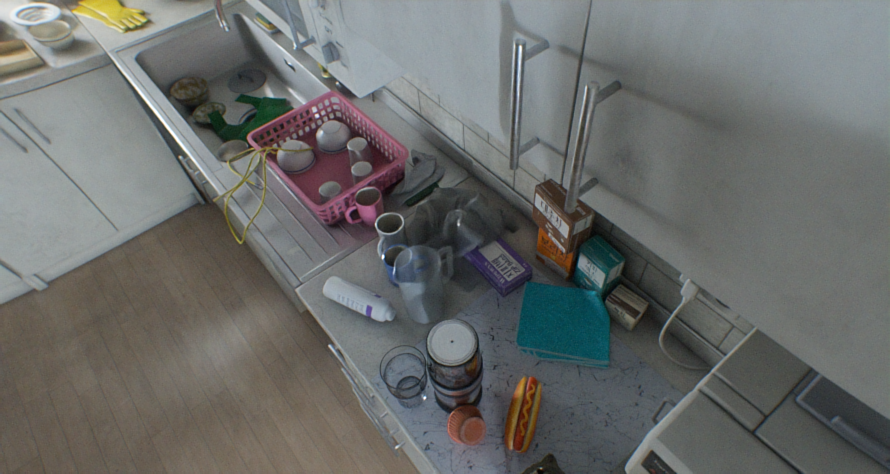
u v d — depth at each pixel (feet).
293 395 6.803
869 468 2.116
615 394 3.696
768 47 1.262
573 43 1.729
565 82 1.855
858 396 1.628
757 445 2.172
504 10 1.902
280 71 6.908
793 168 1.375
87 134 7.022
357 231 4.706
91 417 6.812
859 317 1.472
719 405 2.290
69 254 7.857
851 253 1.385
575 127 1.941
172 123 5.704
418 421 3.667
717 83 1.410
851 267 1.407
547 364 3.851
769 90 1.314
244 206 4.959
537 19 1.798
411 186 4.886
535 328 3.990
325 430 6.516
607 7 1.551
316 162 5.233
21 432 6.780
